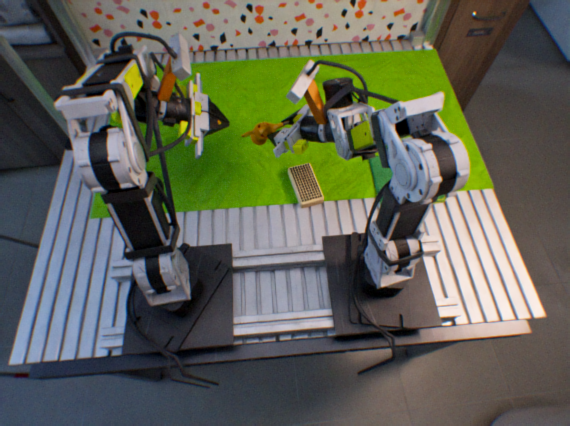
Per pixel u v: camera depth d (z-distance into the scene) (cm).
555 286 174.5
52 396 151.9
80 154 46.7
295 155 101.6
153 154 55.9
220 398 151.6
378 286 69.9
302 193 92.9
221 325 74.9
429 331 79.1
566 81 241.7
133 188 57.5
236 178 97.9
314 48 123.5
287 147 81.2
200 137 76.7
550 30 263.8
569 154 212.5
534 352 160.2
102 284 83.9
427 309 76.5
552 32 262.1
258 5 110.4
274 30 118.2
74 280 85.0
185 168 99.5
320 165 99.9
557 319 167.0
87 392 152.7
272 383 154.3
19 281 175.8
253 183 97.1
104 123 107.4
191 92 77.4
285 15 114.0
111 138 47.6
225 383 154.3
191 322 74.2
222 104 110.9
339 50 123.1
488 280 84.4
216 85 114.9
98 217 92.2
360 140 59.8
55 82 156.9
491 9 146.6
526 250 183.5
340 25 118.6
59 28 142.1
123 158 47.3
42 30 140.5
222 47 122.1
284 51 122.8
